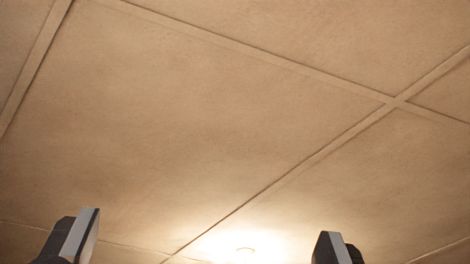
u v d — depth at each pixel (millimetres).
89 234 200
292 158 2439
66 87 2075
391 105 2107
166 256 3351
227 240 3159
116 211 2896
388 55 1895
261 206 2813
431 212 2823
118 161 2493
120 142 2368
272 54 1895
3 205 2870
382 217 2881
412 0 1696
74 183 2665
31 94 2114
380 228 2987
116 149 2413
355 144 2339
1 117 2228
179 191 2706
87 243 199
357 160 2440
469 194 2663
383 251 3234
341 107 2135
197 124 2248
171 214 2909
